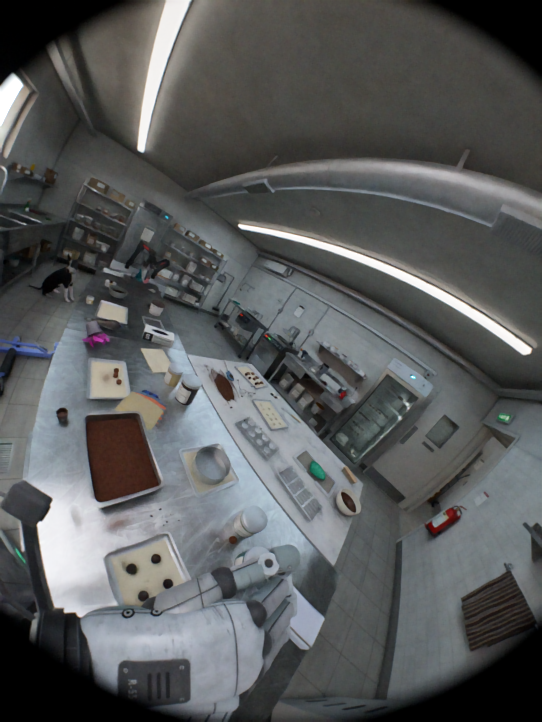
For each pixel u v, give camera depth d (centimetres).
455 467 192.7
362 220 142.4
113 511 28.6
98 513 25.5
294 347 404.4
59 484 23.5
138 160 208.4
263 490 65.2
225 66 40.6
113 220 234.1
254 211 269.6
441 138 38.3
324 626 50.3
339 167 76.6
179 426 69.7
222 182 172.6
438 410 222.5
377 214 121.7
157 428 61.4
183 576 24.5
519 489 64.6
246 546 40.5
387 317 308.2
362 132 60.5
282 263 470.0
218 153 142.0
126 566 19.6
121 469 37.7
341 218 160.5
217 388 112.6
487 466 200.5
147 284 192.0
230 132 103.1
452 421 206.2
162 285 222.2
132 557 22.1
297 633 17.5
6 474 32.8
